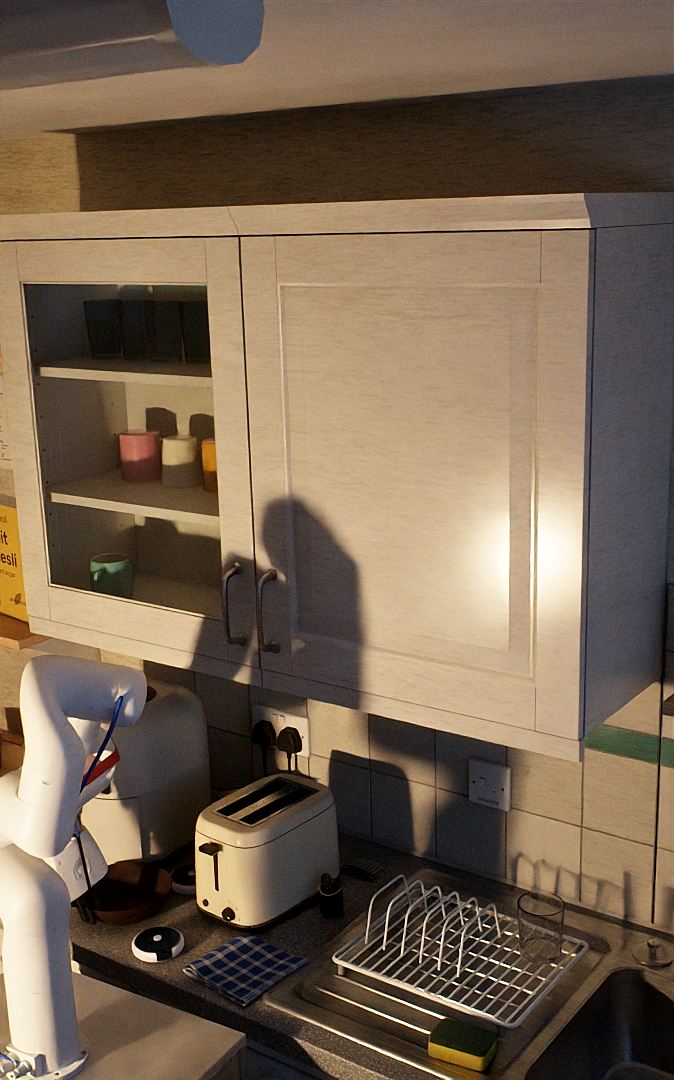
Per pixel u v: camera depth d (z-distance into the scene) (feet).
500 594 6.151
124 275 7.101
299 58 4.792
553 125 6.543
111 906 7.662
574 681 6.019
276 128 7.546
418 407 6.176
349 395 6.398
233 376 6.808
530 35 4.352
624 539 6.212
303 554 6.834
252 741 8.670
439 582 6.344
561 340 5.651
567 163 6.546
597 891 7.447
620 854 7.297
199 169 7.956
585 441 5.706
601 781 7.258
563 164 6.560
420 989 6.778
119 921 7.368
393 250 6.048
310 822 7.504
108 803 7.820
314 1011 6.588
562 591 5.943
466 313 5.907
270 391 6.684
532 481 5.930
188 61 2.675
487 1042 6.145
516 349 5.803
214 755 9.077
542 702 6.150
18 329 7.714
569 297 5.581
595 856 7.399
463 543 6.207
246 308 6.649
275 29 4.030
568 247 5.530
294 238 6.367
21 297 7.644
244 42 2.752
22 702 5.783
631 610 6.408
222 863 7.279
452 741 7.811
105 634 7.919
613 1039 6.935
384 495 6.416
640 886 7.269
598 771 7.254
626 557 6.263
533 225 5.595
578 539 5.832
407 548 6.409
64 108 6.582
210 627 7.350
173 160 8.061
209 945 7.230
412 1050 6.258
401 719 6.700
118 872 7.831
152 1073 6.020
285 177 7.590
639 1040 6.955
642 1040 6.947
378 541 6.505
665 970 6.848
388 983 6.845
